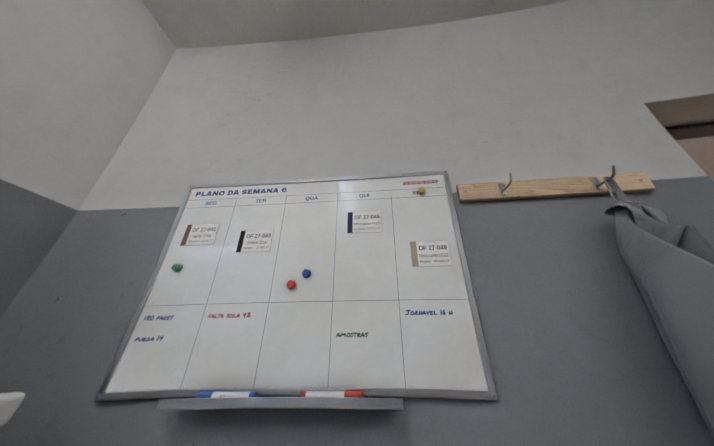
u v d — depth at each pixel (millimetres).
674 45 966
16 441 591
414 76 1062
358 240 716
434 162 837
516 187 740
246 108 1072
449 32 1184
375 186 800
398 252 687
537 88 950
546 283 624
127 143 1030
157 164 960
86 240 823
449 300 615
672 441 487
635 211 601
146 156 985
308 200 800
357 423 531
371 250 697
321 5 1171
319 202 792
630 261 575
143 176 936
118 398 588
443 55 1108
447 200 749
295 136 964
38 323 709
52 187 830
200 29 1267
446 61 1087
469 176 797
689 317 471
